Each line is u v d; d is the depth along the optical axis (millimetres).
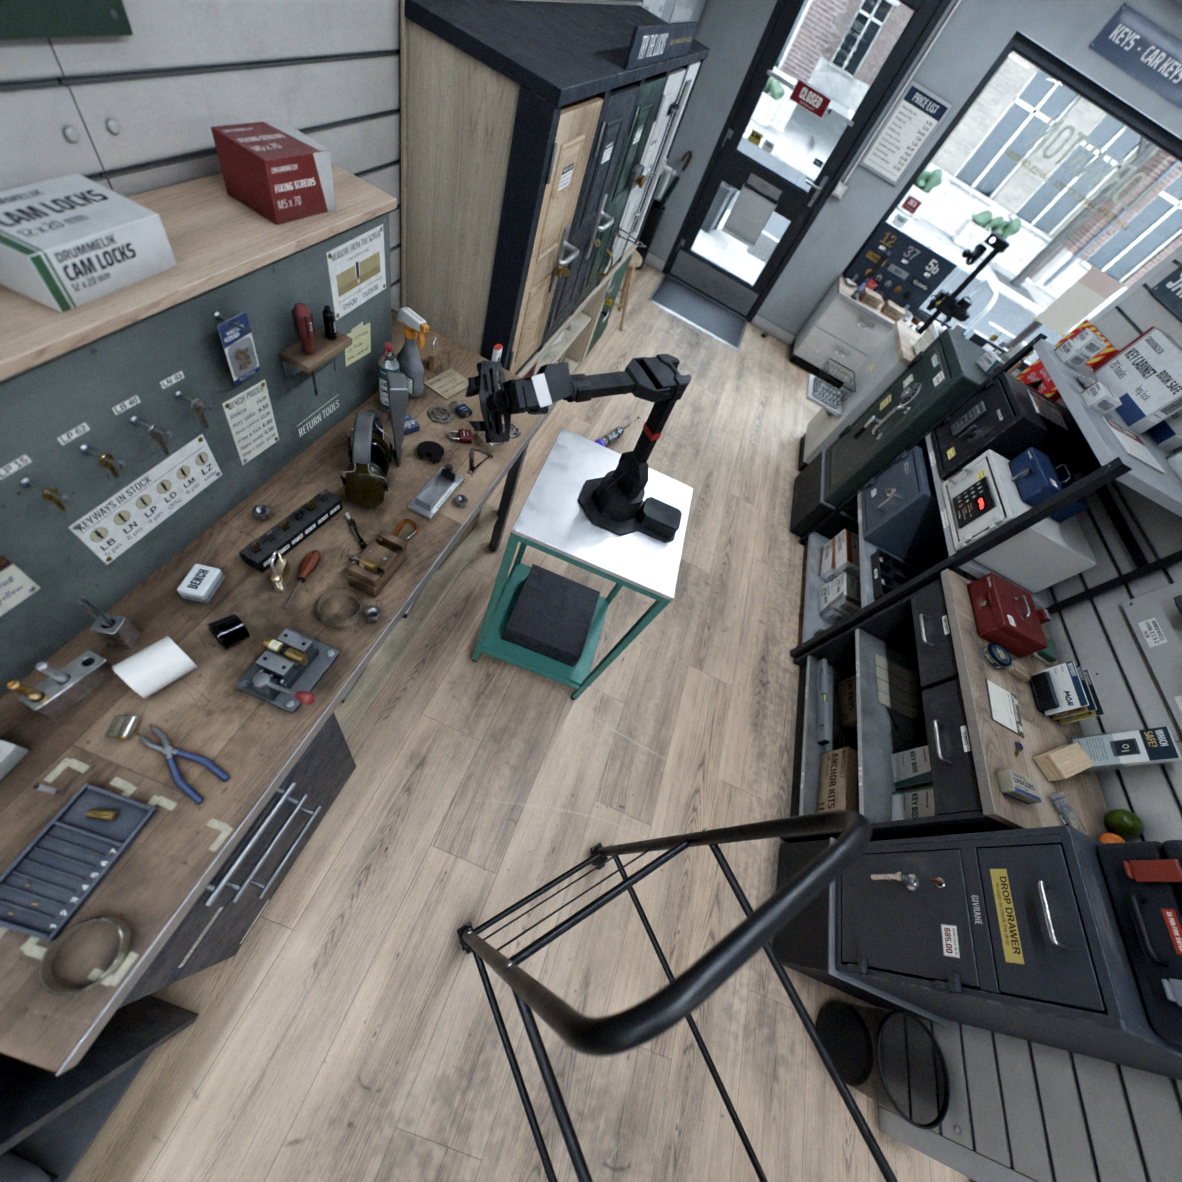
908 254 3826
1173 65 2797
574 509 1279
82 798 679
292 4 813
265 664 782
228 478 929
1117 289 3649
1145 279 2096
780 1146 1424
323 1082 1190
